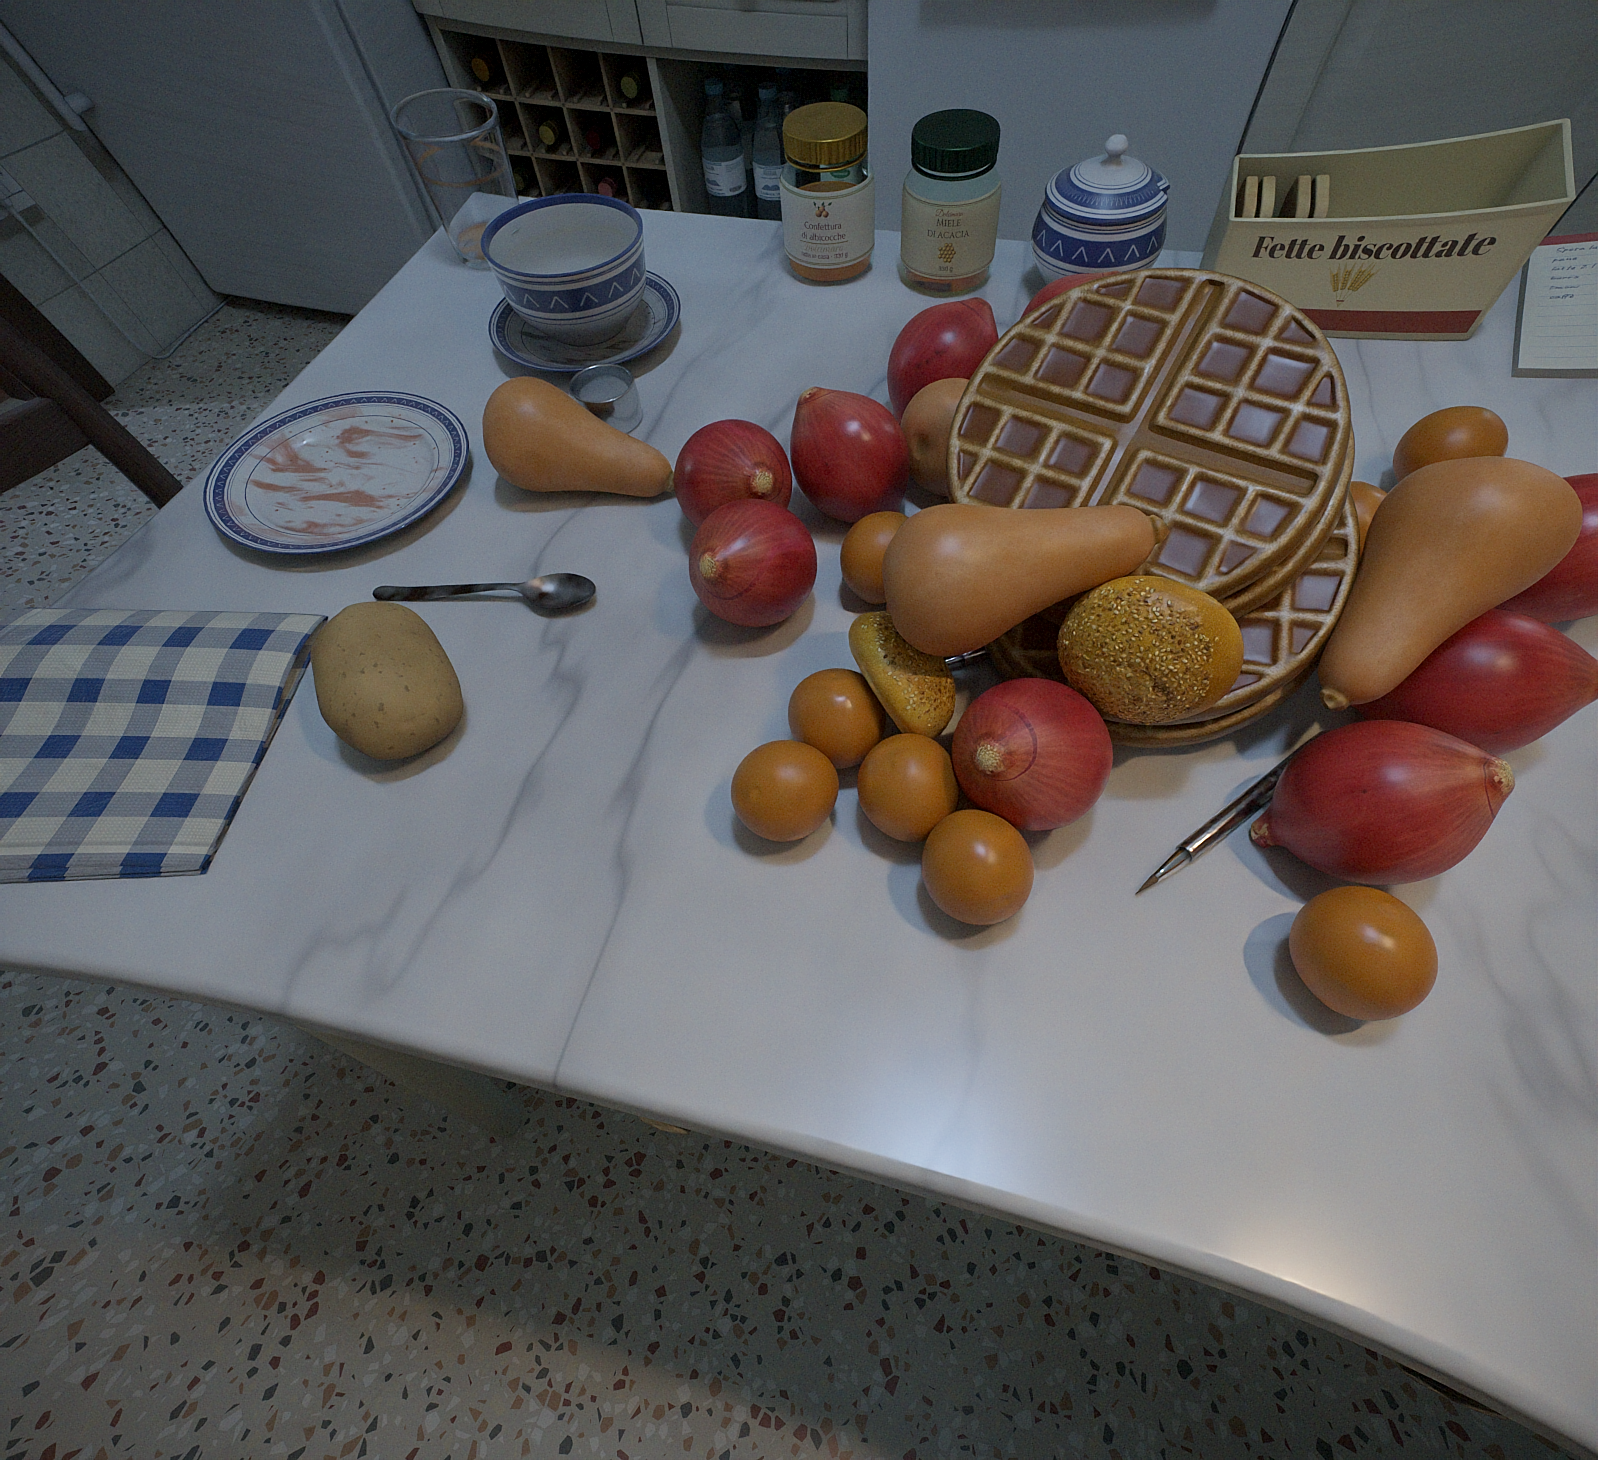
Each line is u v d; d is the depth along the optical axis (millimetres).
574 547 577
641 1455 937
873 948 414
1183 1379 950
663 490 594
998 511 392
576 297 633
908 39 1482
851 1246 1023
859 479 528
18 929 444
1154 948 408
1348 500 432
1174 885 425
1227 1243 343
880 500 542
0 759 495
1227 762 462
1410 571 399
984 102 1519
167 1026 1213
